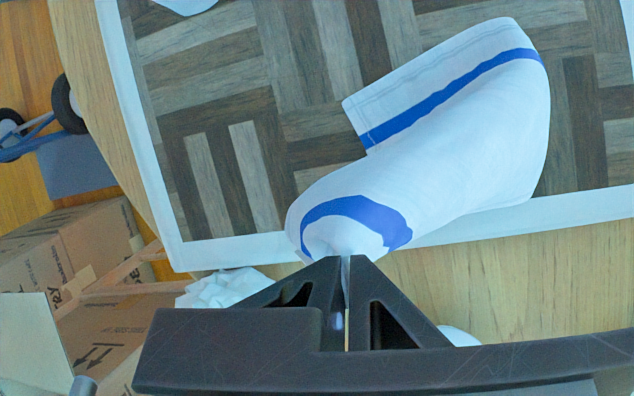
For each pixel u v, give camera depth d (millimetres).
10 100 1434
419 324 103
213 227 351
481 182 173
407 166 157
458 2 251
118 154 387
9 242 1139
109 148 388
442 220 165
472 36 252
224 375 70
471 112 188
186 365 72
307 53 287
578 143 255
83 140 1362
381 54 274
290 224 205
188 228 359
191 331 77
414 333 101
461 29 255
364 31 273
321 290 101
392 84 277
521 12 242
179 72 318
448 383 65
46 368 550
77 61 371
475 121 183
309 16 279
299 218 179
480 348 68
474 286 327
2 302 563
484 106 192
